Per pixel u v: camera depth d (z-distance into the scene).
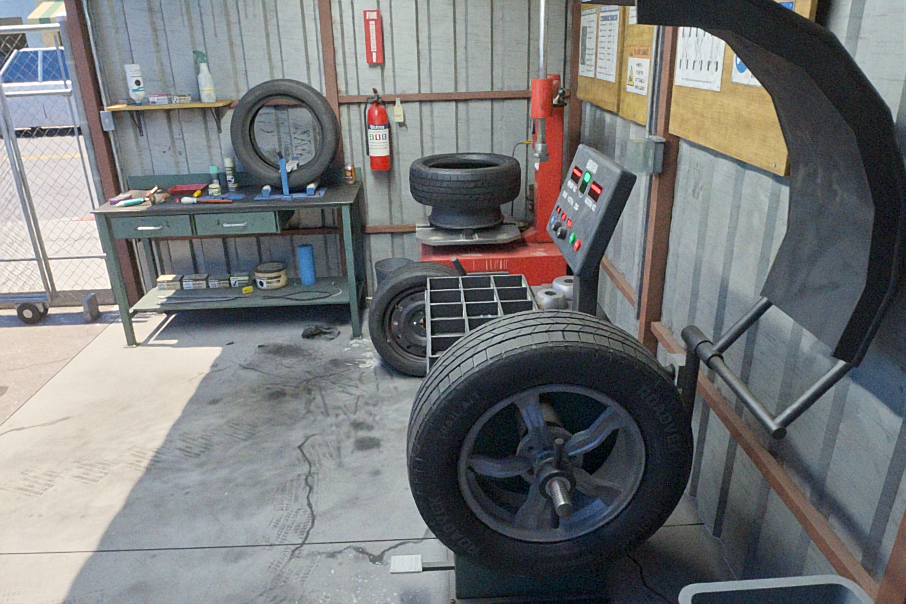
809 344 1.720
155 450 2.929
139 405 3.303
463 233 3.545
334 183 4.142
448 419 1.483
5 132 3.863
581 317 1.556
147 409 3.265
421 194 3.448
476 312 2.039
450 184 3.328
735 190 2.076
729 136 1.962
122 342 4.021
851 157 1.250
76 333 4.166
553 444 1.593
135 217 3.666
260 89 3.561
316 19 3.883
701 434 2.432
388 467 2.778
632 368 1.456
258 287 4.221
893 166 1.129
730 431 2.075
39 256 4.175
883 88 1.359
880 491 1.419
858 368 1.518
